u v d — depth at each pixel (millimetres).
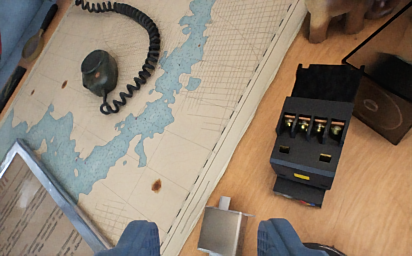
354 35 290
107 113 440
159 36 440
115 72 457
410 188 223
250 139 311
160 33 450
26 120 584
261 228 94
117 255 73
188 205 318
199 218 310
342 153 258
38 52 670
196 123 352
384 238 221
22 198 486
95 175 415
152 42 428
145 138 388
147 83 425
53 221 422
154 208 341
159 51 436
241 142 315
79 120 484
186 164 339
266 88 318
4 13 721
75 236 387
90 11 547
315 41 305
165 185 344
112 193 385
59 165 470
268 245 80
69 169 453
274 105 310
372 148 246
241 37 361
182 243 307
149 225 93
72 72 553
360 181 243
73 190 430
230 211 265
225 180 309
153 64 433
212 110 346
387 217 224
